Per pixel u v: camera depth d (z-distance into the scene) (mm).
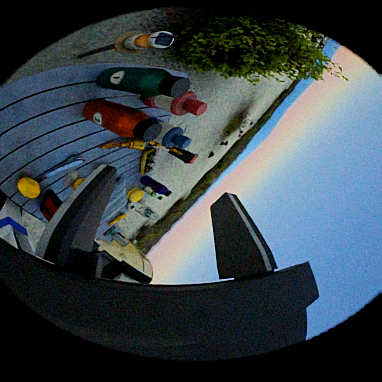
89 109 206
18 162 138
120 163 542
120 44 136
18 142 114
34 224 757
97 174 52
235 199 80
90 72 130
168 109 347
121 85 165
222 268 58
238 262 52
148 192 955
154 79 147
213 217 87
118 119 196
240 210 70
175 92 170
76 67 90
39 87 66
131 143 443
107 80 159
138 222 5222
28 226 670
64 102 154
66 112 181
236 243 59
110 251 2552
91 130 293
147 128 203
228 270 54
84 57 227
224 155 14090
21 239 157
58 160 258
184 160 2589
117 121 197
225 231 71
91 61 303
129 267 252
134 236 6952
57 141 218
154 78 146
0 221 96
